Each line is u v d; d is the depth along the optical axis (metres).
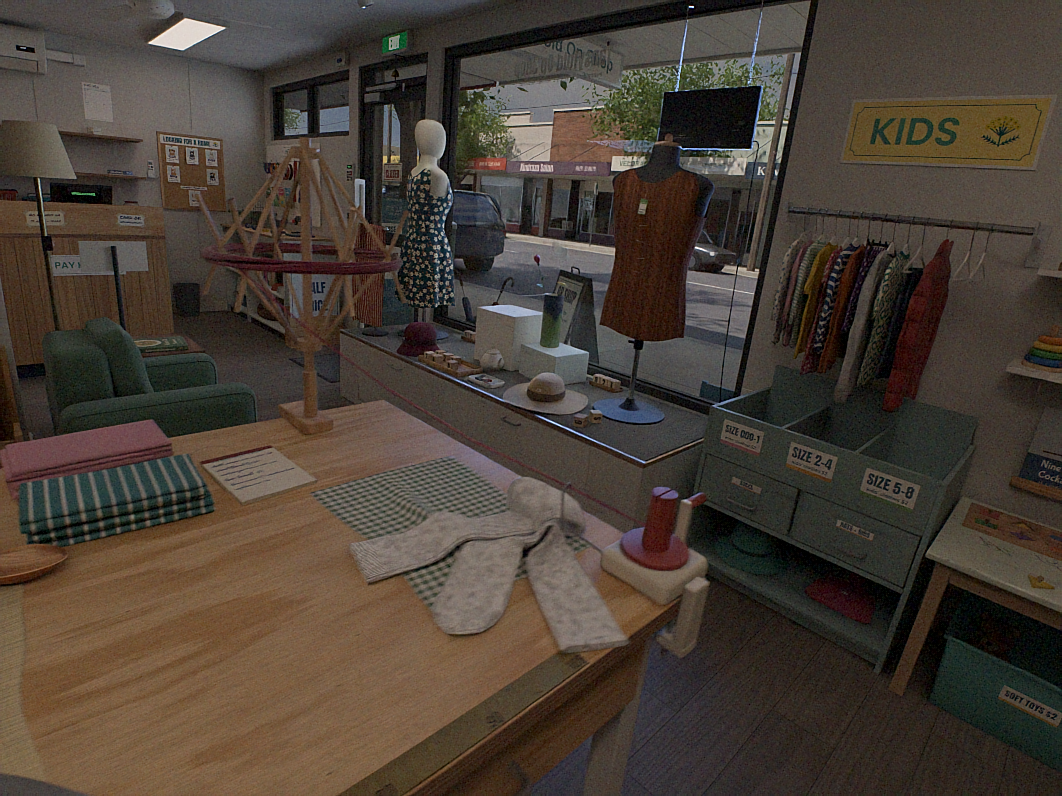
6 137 2.020
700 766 1.415
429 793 0.405
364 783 0.392
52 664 0.458
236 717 0.433
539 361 2.943
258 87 5.608
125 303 3.790
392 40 3.886
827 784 1.389
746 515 2.028
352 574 0.617
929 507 1.606
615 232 2.407
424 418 3.105
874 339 1.812
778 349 2.366
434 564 0.647
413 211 3.418
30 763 0.374
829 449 1.786
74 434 0.774
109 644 0.486
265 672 0.478
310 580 0.600
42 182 4.659
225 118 5.487
